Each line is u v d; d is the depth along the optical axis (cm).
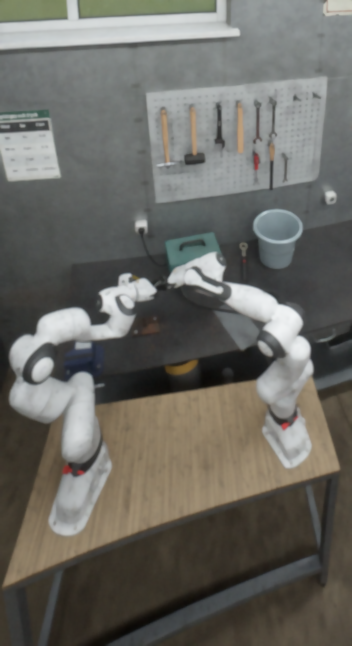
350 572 156.3
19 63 180.0
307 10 210.9
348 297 198.5
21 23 188.2
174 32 194.2
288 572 148.4
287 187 238.8
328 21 215.8
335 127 235.8
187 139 211.1
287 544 161.7
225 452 137.5
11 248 203.4
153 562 157.6
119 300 147.5
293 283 209.2
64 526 120.1
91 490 124.4
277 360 133.2
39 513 123.2
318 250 234.0
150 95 199.4
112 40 184.6
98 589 152.8
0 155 188.6
